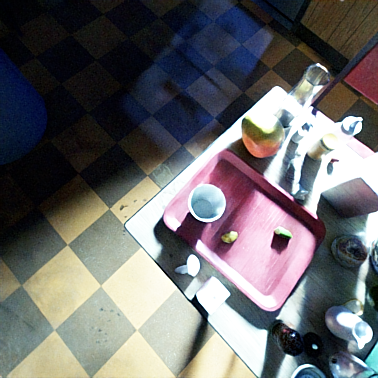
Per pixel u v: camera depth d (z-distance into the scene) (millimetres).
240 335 615
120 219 1414
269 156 759
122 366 1212
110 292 1303
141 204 1446
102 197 1444
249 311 632
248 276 653
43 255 1335
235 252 669
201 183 719
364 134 1668
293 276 647
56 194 1433
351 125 601
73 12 1822
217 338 1272
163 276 1341
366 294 660
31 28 1759
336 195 680
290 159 760
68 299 1282
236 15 1904
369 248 693
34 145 1483
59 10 1820
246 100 1691
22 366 1188
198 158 744
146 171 1505
